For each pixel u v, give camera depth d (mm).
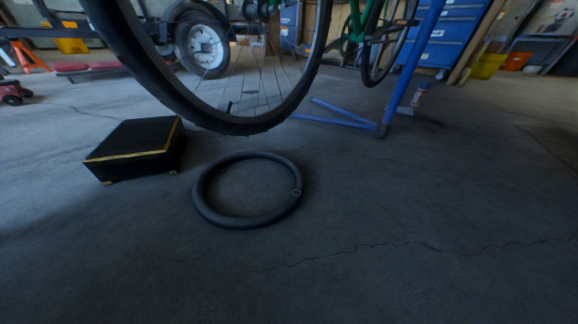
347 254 389
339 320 299
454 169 658
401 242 416
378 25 2482
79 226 421
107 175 513
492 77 2374
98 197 493
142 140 559
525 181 616
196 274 347
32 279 331
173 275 344
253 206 487
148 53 308
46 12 1003
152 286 329
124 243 392
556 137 915
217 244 397
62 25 1067
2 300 305
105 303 306
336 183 574
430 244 415
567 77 2608
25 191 502
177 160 606
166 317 294
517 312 316
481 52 1665
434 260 385
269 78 1833
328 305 315
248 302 314
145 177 565
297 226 441
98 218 440
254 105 1150
